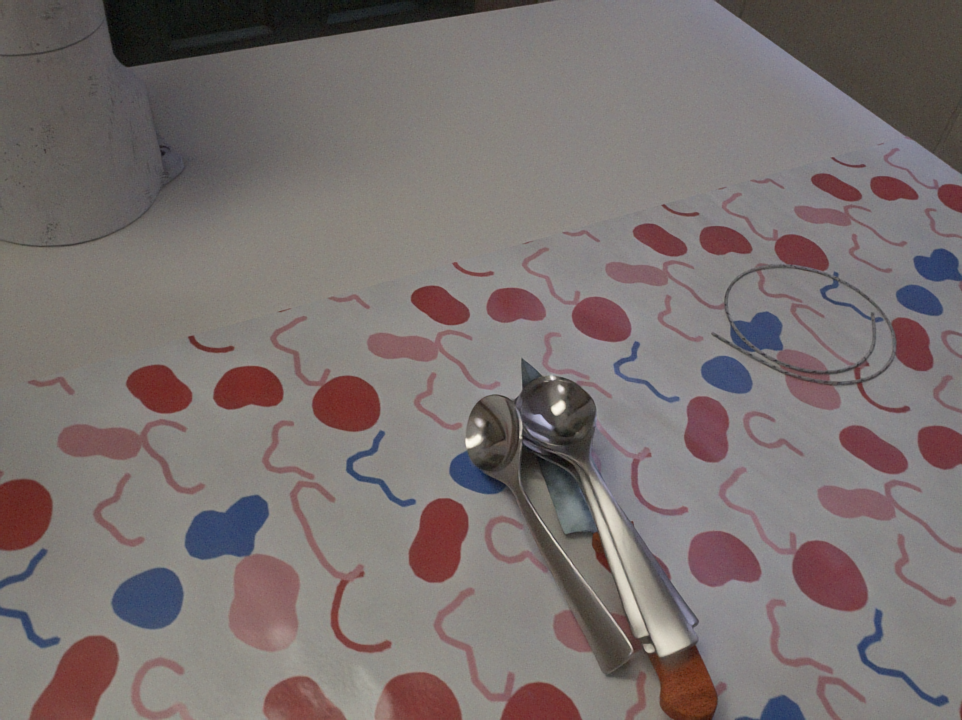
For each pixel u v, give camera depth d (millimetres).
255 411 611
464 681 501
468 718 487
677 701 486
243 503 562
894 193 877
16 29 598
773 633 542
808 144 921
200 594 518
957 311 766
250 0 2072
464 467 599
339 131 845
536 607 536
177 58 2065
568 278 739
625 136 893
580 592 526
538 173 835
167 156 773
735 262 777
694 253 779
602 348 689
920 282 787
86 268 686
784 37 1814
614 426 638
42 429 582
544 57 981
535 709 495
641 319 716
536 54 984
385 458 597
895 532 603
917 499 624
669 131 909
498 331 689
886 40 1635
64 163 668
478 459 601
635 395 660
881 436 660
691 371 683
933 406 686
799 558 580
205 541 541
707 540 582
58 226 691
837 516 606
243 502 562
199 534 544
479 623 525
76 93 647
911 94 1628
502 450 598
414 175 812
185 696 478
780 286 762
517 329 692
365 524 561
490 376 657
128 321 655
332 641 508
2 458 564
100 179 692
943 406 688
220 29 2084
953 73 1552
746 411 661
